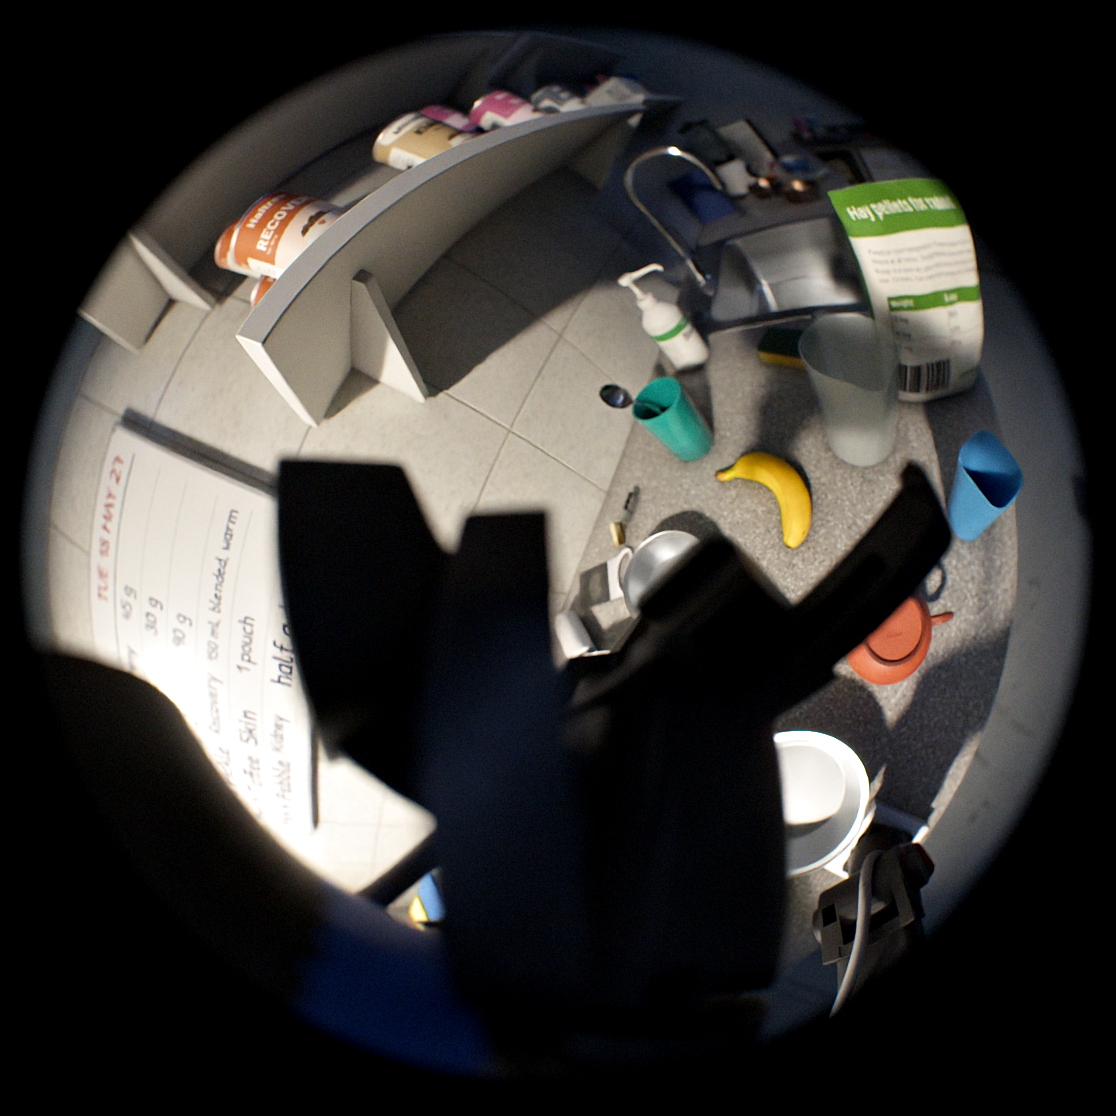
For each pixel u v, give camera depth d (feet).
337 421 0.945
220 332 0.490
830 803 0.475
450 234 0.758
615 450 1.788
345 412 0.955
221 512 0.690
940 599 0.425
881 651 0.451
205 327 0.426
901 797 0.294
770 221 1.176
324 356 0.565
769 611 0.166
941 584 0.431
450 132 0.254
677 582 0.228
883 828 0.261
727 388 1.314
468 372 1.204
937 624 0.386
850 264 0.938
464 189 0.451
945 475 0.442
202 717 0.631
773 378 1.106
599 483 1.765
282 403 0.786
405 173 0.242
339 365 0.738
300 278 0.252
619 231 1.426
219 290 0.387
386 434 1.076
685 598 0.222
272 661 0.885
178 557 0.575
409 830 1.429
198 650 0.649
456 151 0.259
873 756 0.447
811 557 0.844
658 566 1.343
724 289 1.591
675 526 1.350
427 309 1.011
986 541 0.287
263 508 0.804
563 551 1.712
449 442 1.239
